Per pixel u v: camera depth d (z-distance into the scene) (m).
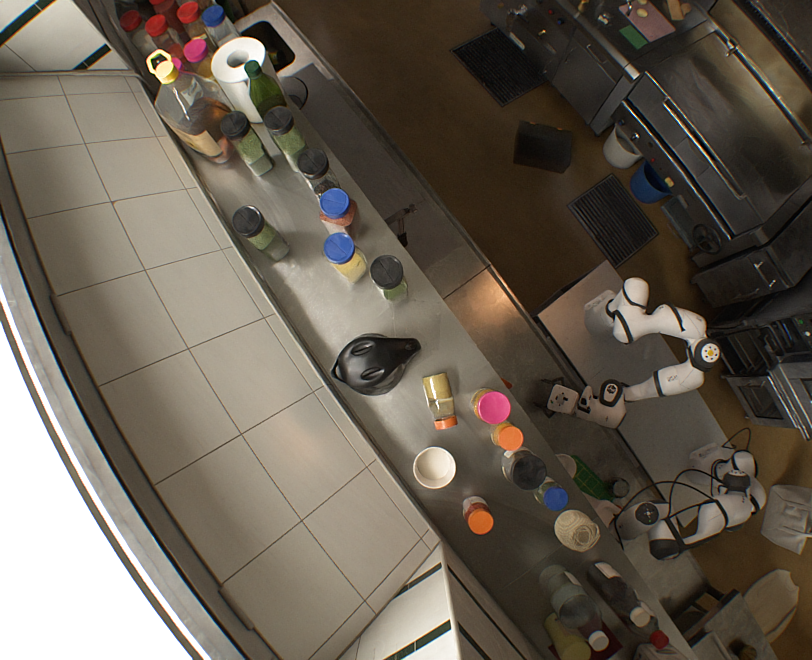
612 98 2.442
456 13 3.131
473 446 1.096
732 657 1.590
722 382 2.796
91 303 0.752
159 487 0.676
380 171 1.999
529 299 2.850
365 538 0.865
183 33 1.243
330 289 1.140
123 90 1.057
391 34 3.095
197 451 0.753
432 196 1.986
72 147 0.873
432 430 1.099
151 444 0.705
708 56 2.133
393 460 1.089
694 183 2.334
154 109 1.096
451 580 0.782
